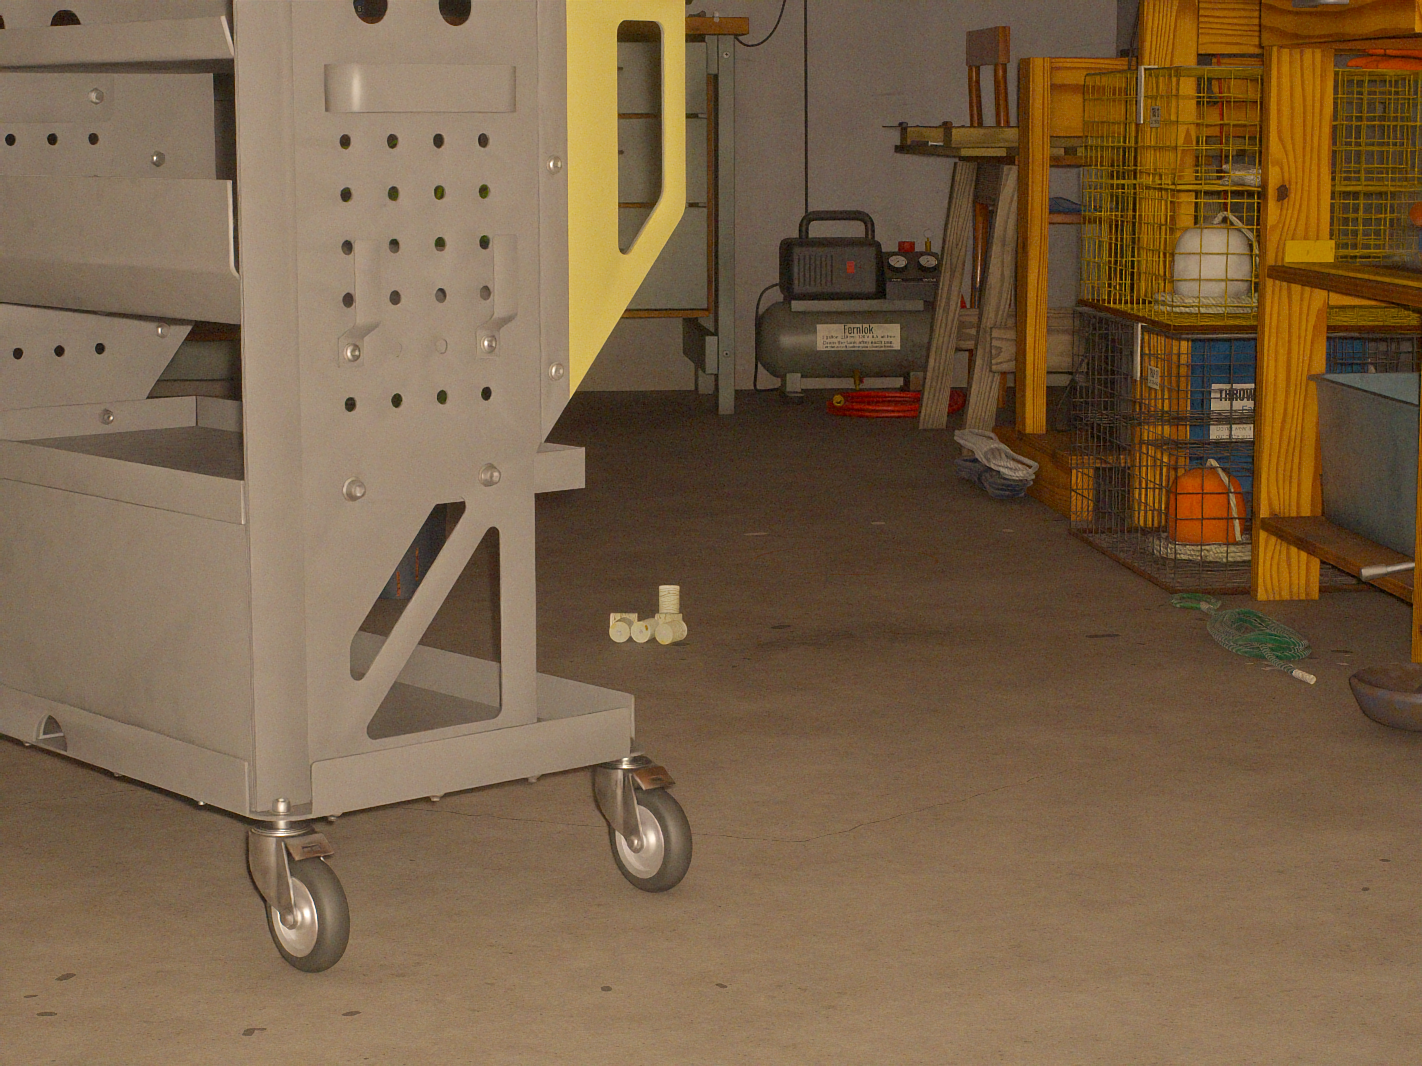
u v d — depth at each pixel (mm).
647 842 2457
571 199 2391
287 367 2223
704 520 4782
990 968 2250
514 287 2331
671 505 4970
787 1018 2126
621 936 2341
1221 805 2783
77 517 2425
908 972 2240
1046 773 2922
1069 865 2561
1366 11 3408
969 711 3231
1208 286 4213
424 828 2701
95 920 2389
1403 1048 2050
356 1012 2142
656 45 6347
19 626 2525
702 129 6384
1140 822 2717
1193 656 3558
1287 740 3074
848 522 4754
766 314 6764
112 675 2406
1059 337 5662
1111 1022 2113
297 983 2214
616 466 5533
